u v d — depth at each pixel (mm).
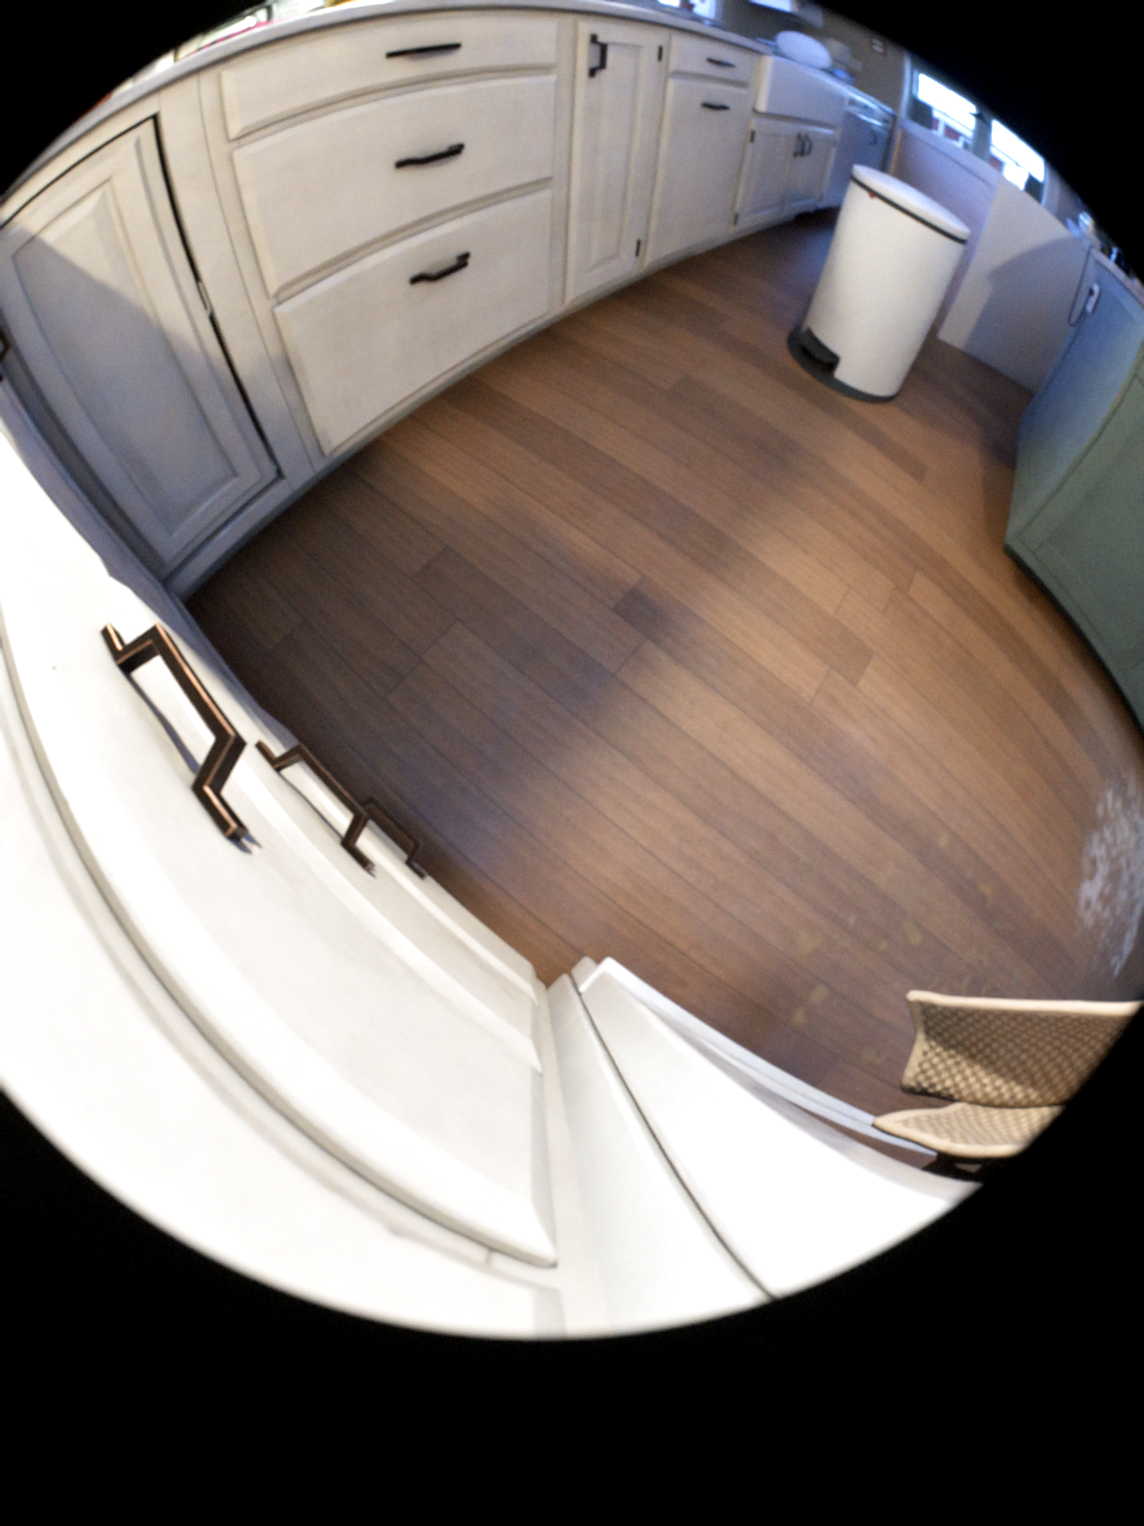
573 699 832
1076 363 678
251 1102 69
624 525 961
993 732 806
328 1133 72
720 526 966
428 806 764
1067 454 657
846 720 821
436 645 864
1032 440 937
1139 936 513
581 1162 155
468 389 1103
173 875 110
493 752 798
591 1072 256
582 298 1094
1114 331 413
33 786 91
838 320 1034
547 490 989
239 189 399
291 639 864
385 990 166
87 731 122
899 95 1087
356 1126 77
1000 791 758
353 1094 86
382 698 827
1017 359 1262
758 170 1102
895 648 875
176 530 711
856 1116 401
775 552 947
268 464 791
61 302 321
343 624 876
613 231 962
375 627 875
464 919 500
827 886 712
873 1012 616
